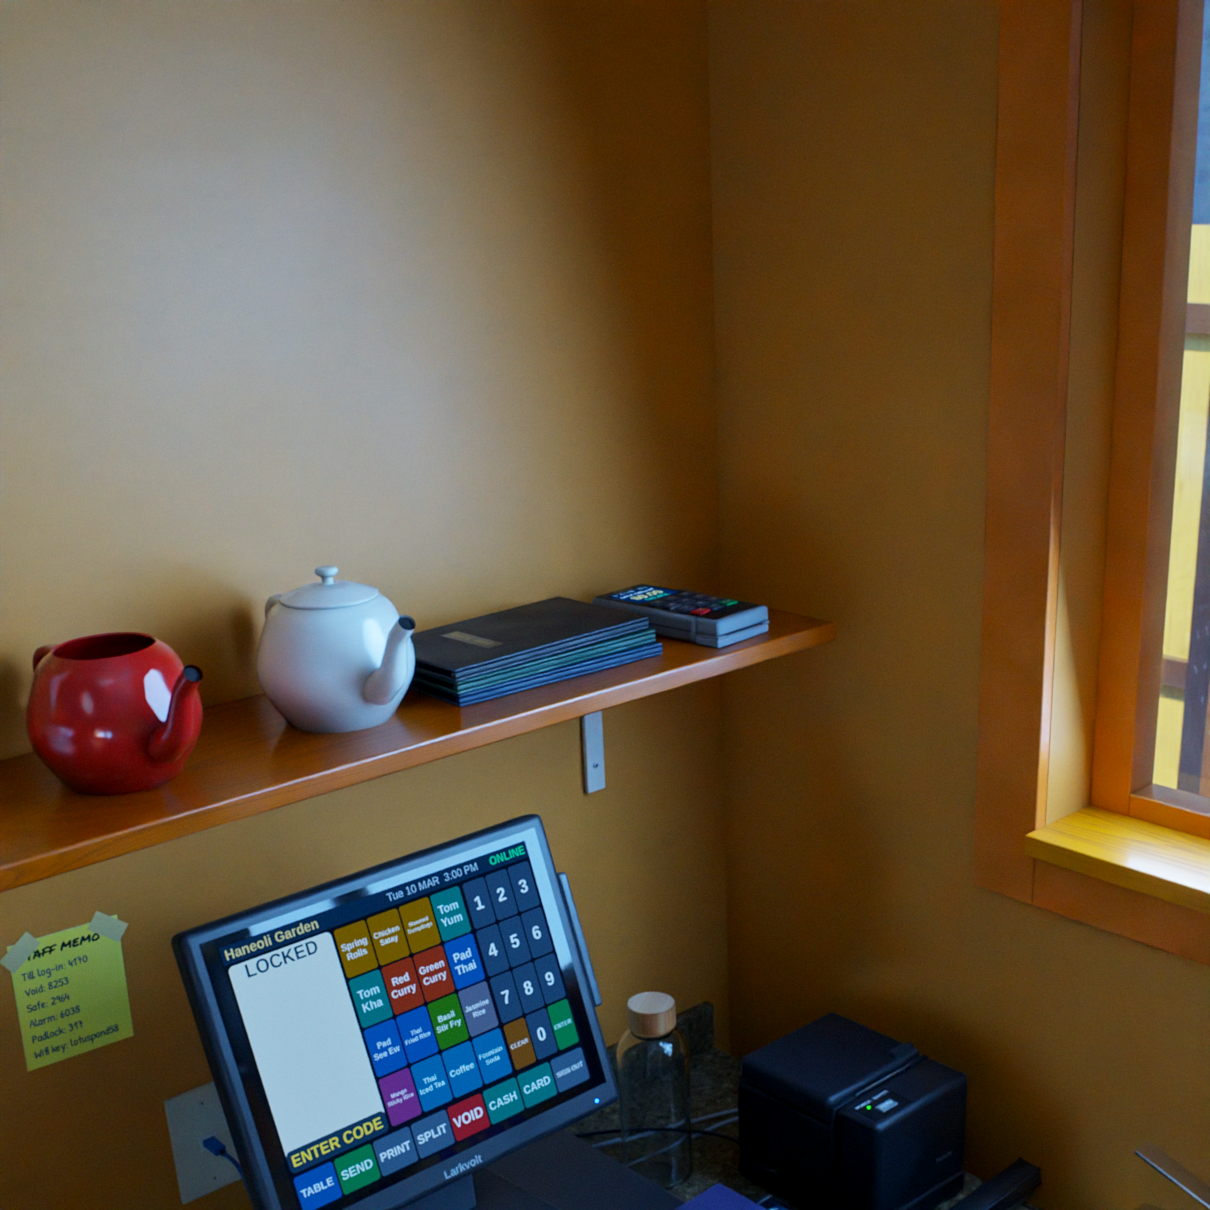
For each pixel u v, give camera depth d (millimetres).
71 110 1227
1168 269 1425
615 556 1724
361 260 1432
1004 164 1406
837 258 1591
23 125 1206
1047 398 1440
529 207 1539
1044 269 1406
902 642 1665
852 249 1574
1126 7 1366
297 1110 1299
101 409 1306
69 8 1205
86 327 1280
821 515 1699
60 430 1287
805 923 1889
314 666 1314
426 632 1511
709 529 1808
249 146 1334
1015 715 1563
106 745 1194
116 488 1331
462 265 1505
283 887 1542
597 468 1677
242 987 1279
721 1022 2033
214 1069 1270
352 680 1322
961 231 1477
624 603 1630
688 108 1639
